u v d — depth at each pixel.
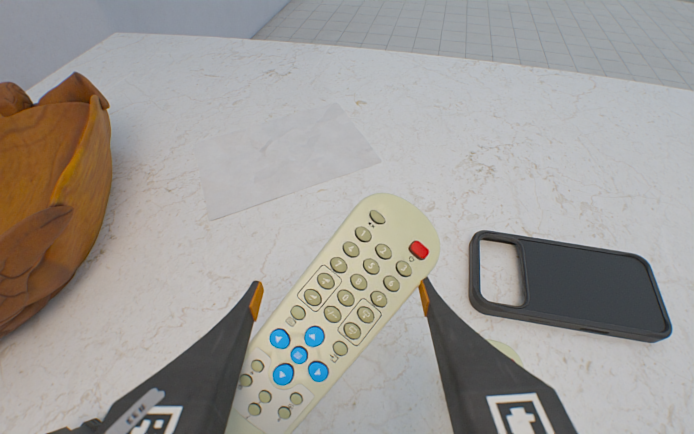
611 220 0.317
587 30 2.504
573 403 0.218
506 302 0.266
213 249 0.301
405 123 0.417
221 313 0.263
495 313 0.252
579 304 0.250
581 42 2.357
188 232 0.314
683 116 0.431
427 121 0.420
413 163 0.370
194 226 0.318
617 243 0.300
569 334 0.248
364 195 0.341
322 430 0.212
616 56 2.224
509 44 2.316
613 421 0.211
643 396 0.219
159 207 0.334
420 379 0.231
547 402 0.102
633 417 0.212
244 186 0.350
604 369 0.232
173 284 0.279
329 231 0.312
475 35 2.410
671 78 2.044
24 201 0.326
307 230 0.313
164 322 0.258
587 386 0.225
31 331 0.253
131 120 0.434
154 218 0.325
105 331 0.253
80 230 0.266
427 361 0.238
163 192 0.348
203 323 0.257
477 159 0.374
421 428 0.212
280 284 0.278
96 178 0.288
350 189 0.346
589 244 0.300
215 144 0.396
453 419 0.112
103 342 0.248
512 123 0.417
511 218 0.320
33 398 0.222
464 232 0.310
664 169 0.363
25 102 0.358
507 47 2.284
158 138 0.407
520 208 0.328
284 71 0.507
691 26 2.648
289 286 0.277
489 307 0.249
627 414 0.213
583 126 0.413
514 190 0.343
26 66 0.639
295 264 0.290
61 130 0.360
